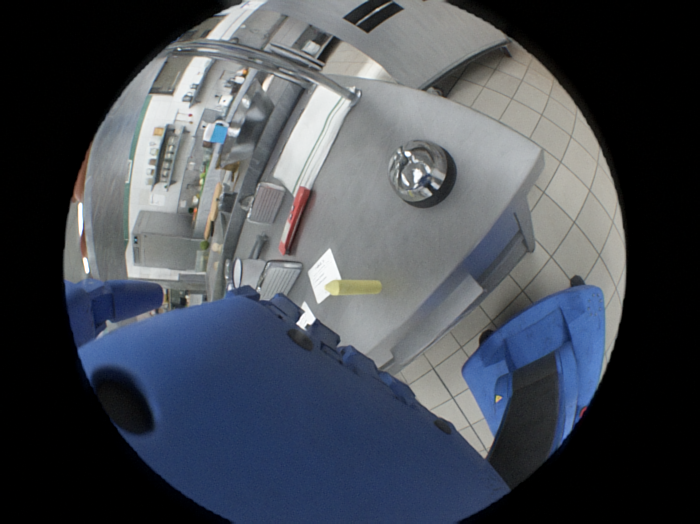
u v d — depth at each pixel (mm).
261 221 552
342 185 379
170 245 2877
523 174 169
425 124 258
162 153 2399
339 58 1940
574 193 563
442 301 330
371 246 322
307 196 449
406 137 282
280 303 79
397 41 656
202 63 1719
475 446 779
